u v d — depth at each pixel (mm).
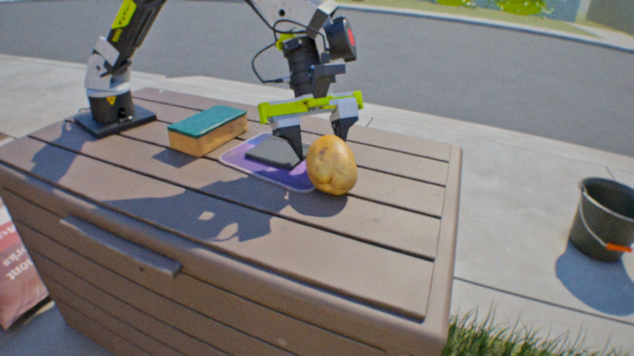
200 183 564
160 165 609
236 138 722
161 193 535
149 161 619
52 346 845
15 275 922
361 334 381
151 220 477
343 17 534
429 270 417
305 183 570
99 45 651
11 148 643
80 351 844
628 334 921
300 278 406
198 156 634
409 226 490
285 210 512
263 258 426
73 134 707
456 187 601
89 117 751
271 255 431
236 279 423
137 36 663
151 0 593
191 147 633
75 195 531
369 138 741
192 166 610
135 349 739
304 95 554
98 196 519
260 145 662
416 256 446
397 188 575
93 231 497
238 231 467
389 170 626
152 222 476
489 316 1005
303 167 615
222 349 566
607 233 1139
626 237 1109
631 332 927
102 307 699
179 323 575
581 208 1191
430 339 348
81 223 511
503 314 1010
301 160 578
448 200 564
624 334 923
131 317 654
